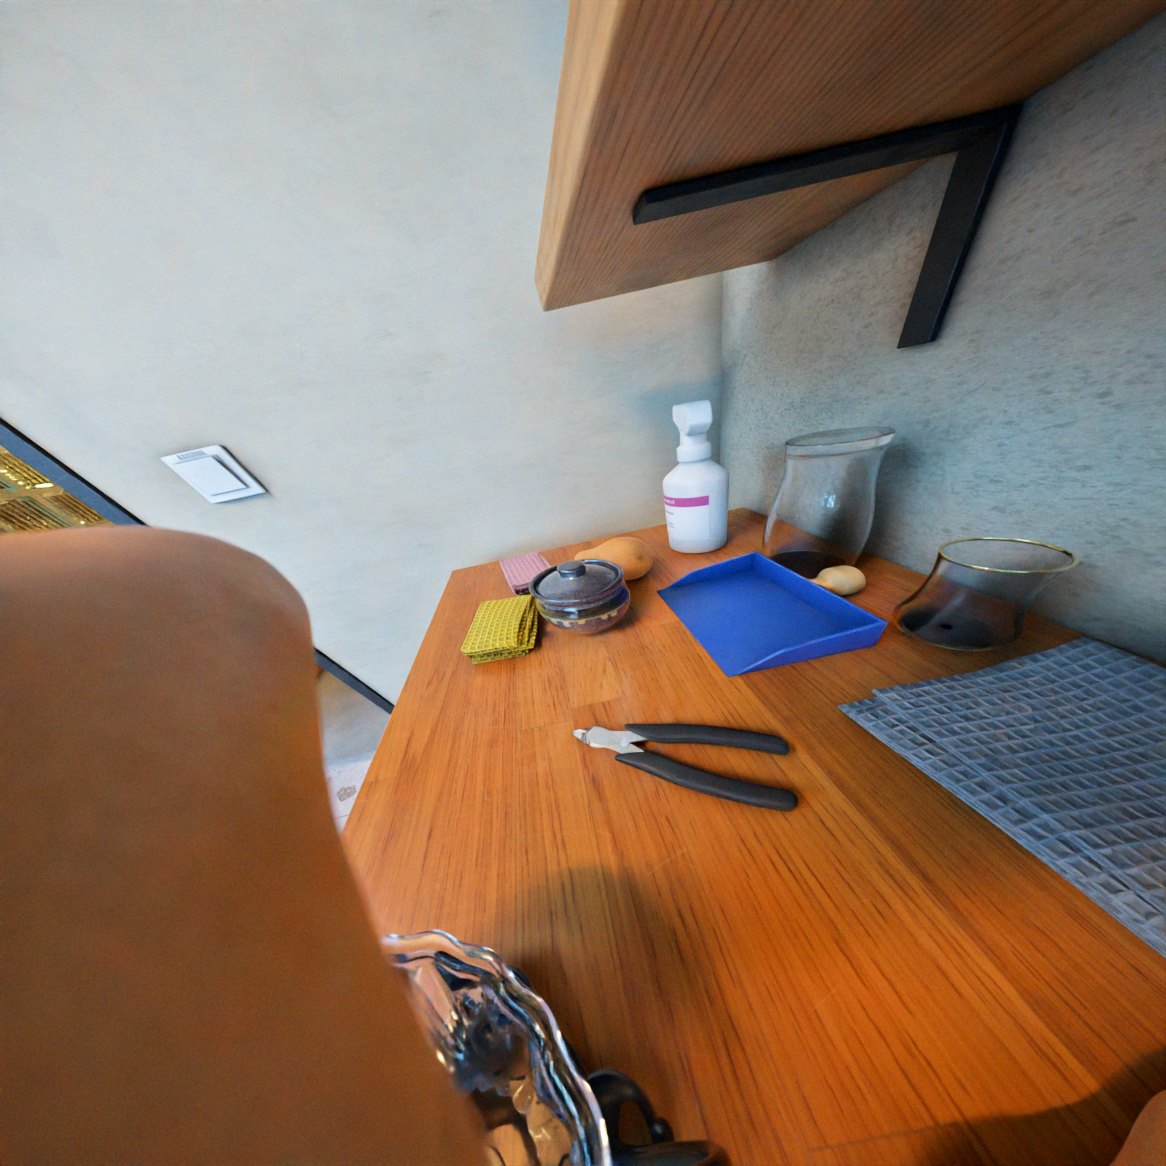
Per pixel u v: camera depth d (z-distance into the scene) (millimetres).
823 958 121
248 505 508
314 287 366
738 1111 99
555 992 127
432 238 353
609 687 256
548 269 254
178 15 259
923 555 299
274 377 412
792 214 238
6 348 365
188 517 508
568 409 479
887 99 145
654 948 131
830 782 170
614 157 143
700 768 189
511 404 465
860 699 207
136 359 385
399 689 858
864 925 126
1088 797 138
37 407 401
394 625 710
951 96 152
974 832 143
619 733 214
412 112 301
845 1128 94
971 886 129
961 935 119
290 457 472
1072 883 124
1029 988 108
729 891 142
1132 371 168
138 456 447
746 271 369
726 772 184
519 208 348
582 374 453
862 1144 92
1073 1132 88
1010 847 137
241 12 262
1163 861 118
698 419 314
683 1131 98
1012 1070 96
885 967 117
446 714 265
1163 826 127
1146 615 192
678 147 146
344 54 279
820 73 124
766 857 149
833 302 293
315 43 274
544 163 330
